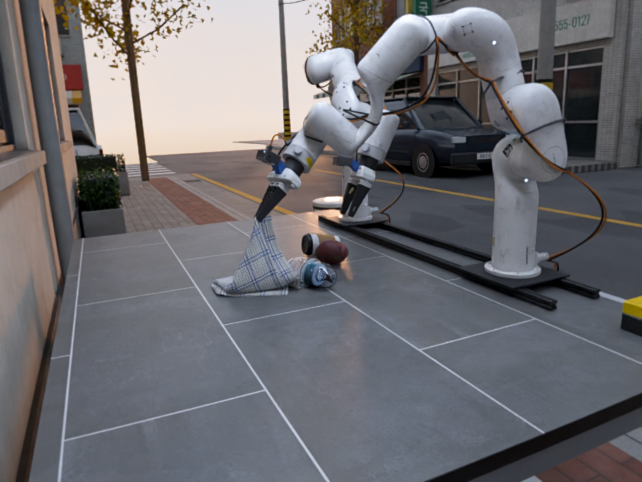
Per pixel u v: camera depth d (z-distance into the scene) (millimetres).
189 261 1434
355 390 710
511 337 861
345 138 1113
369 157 1306
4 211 1225
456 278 1193
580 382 705
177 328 954
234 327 950
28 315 1352
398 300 1061
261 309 1038
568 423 614
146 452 587
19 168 1223
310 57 1487
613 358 770
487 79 1007
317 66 1468
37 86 1973
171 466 561
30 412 1176
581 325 898
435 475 532
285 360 809
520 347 822
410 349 832
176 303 1092
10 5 1810
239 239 1691
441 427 616
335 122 1100
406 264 1325
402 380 733
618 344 816
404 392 700
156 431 628
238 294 1129
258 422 641
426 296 1079
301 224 1905
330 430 619
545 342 836
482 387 704
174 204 7407
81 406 690
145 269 1367
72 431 632
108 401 702
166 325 971
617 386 690
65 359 837
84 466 564
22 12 1908
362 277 1228
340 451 578
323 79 1497
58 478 545
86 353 858
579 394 675
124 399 706
